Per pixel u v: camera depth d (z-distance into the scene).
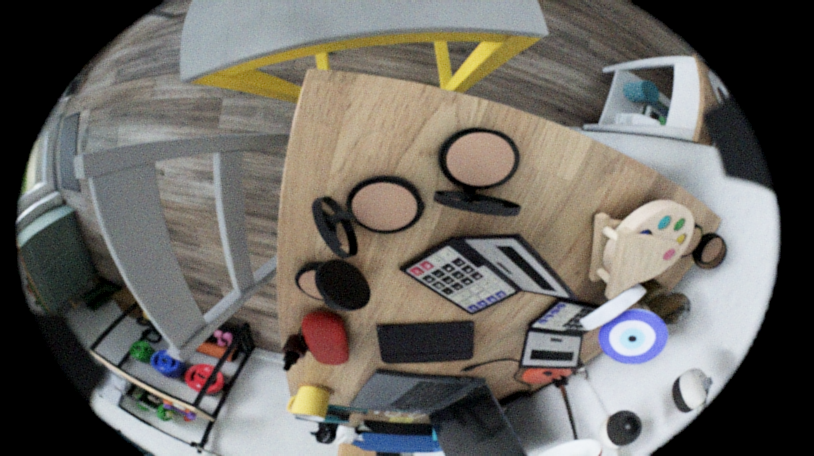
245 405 1.221
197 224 1.111
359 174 0.238
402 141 0.219
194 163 0.934
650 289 0.274
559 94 0.742
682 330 0.269
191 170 0.952
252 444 0.929
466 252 0.273
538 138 0.210
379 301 0.330
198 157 0.919
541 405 0.508
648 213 0.204
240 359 1.590
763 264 0.122
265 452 0.898
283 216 0.265
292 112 0.827
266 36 0.155
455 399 0.510
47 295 0.712
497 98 0.777
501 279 0.294
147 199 0.205
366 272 0.303
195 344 0.310
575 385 0.450
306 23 0.150
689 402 0.088
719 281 0.227
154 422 0.733
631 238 0.199
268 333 1.589
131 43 0.477
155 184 0.209
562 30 0.572
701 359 0.190
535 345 0.337
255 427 1.074
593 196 0.238
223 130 0.858
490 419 0.387
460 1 0.134
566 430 0.371
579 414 0.377
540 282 0.250
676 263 0.286
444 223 0.264
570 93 0.733
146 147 0.175
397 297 0.325
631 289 0.244
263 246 1.167
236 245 0.395
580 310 0.328
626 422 0.170
